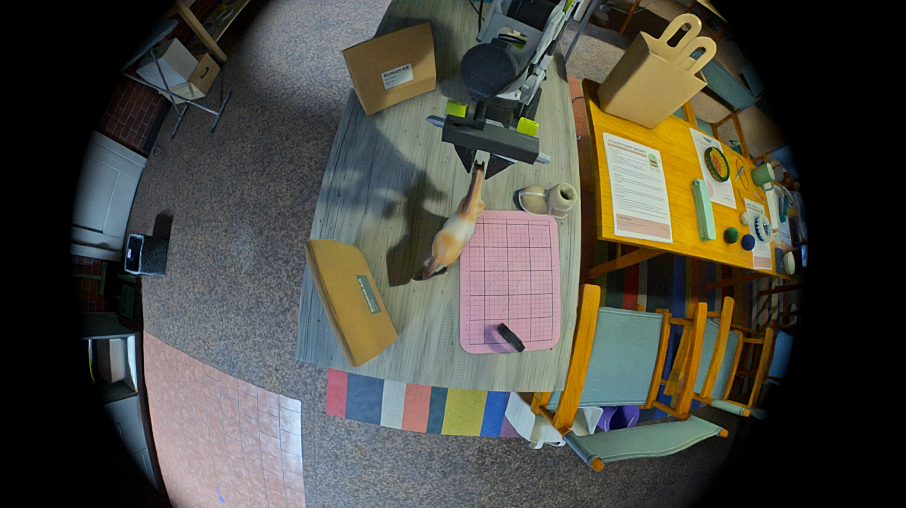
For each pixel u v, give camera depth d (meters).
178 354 1.196
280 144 1.411
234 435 1.132
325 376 1.222
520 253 0.574
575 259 0.577
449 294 0.563
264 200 1.356
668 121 0.632
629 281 1.311
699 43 0.278
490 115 0.353
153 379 1.149
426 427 1.190
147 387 1.133
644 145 0.610
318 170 1.384
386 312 0.535
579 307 0.660
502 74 0.246
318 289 0.370
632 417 1.022
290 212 1.346
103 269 1.061
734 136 1.545
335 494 1.102
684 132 0.629
